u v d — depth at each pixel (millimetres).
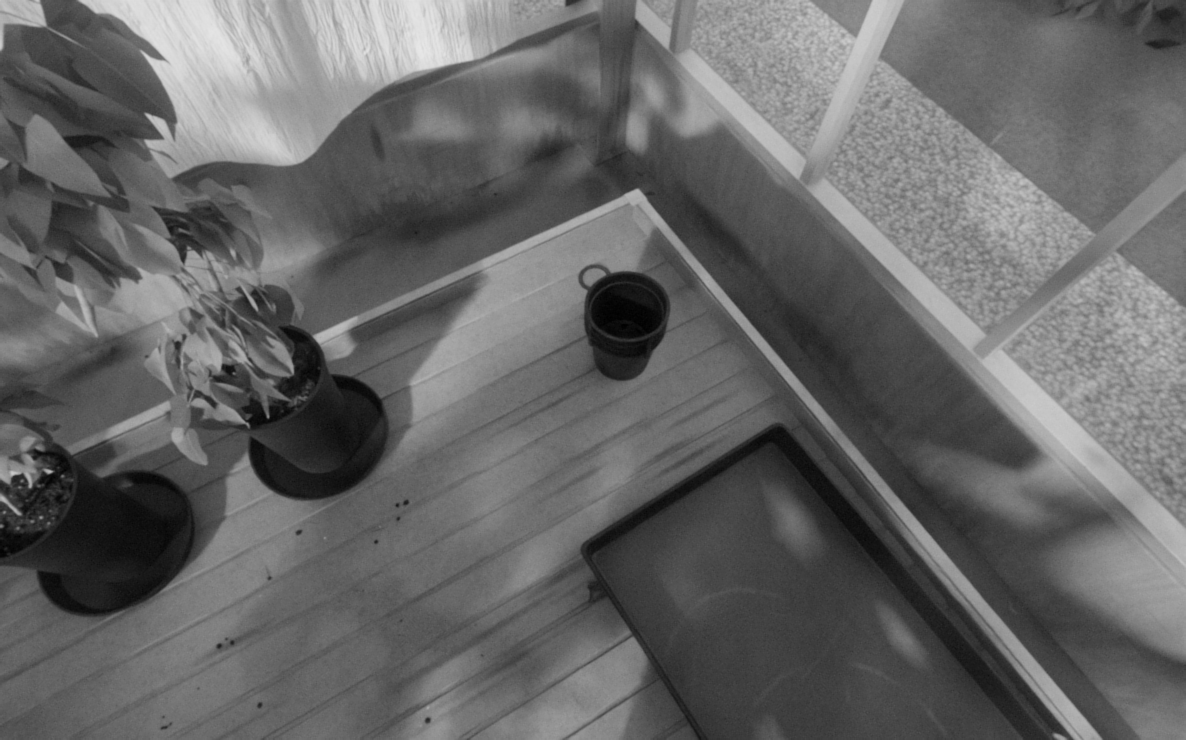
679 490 982
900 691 889
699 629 926
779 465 1036
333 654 918
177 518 1004
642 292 1035
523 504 1014
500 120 2130
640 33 1988
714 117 1843
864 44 1318
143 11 1270
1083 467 1326
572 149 2396
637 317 1090
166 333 754
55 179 429
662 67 1952
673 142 2094
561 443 1060
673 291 1194
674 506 1007
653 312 1045
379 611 944
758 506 1007
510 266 1195
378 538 992
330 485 1026
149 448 1061
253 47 1361
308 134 1589
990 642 899
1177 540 1253
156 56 507
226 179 1801
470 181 2278
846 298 1709
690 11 1797
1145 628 1365
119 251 517
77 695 897
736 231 2015
